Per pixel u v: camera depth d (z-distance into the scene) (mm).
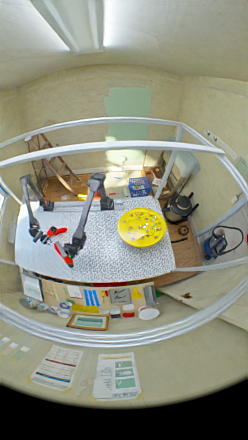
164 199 2400
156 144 358
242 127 587
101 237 1065
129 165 2892
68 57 434
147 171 2740
